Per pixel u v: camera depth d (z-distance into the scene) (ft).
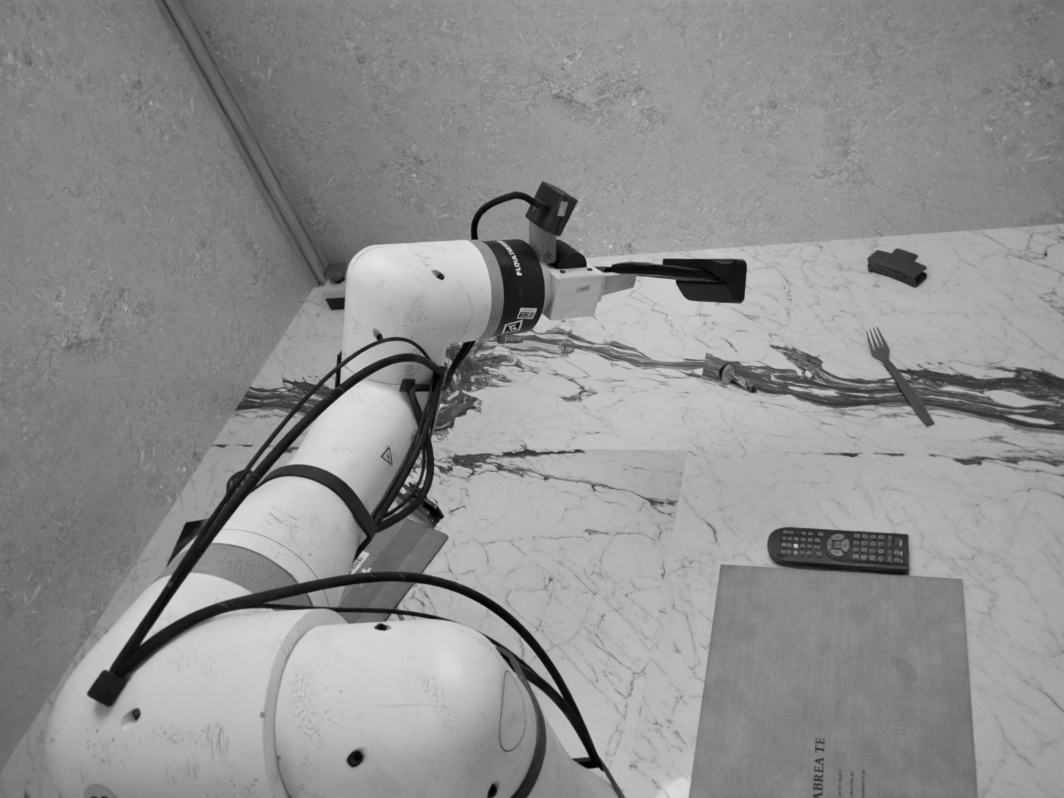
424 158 5.794
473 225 3.152
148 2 5.289
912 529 3.895
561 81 5.155
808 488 4.200
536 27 4.962
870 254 5.251
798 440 4.419
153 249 5.294
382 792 1.576
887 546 3.802
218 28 5.500
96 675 1.747
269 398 5.907
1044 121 4.610
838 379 4.630
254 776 1.586
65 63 4.751
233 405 5.910
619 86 5.084
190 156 5.585
